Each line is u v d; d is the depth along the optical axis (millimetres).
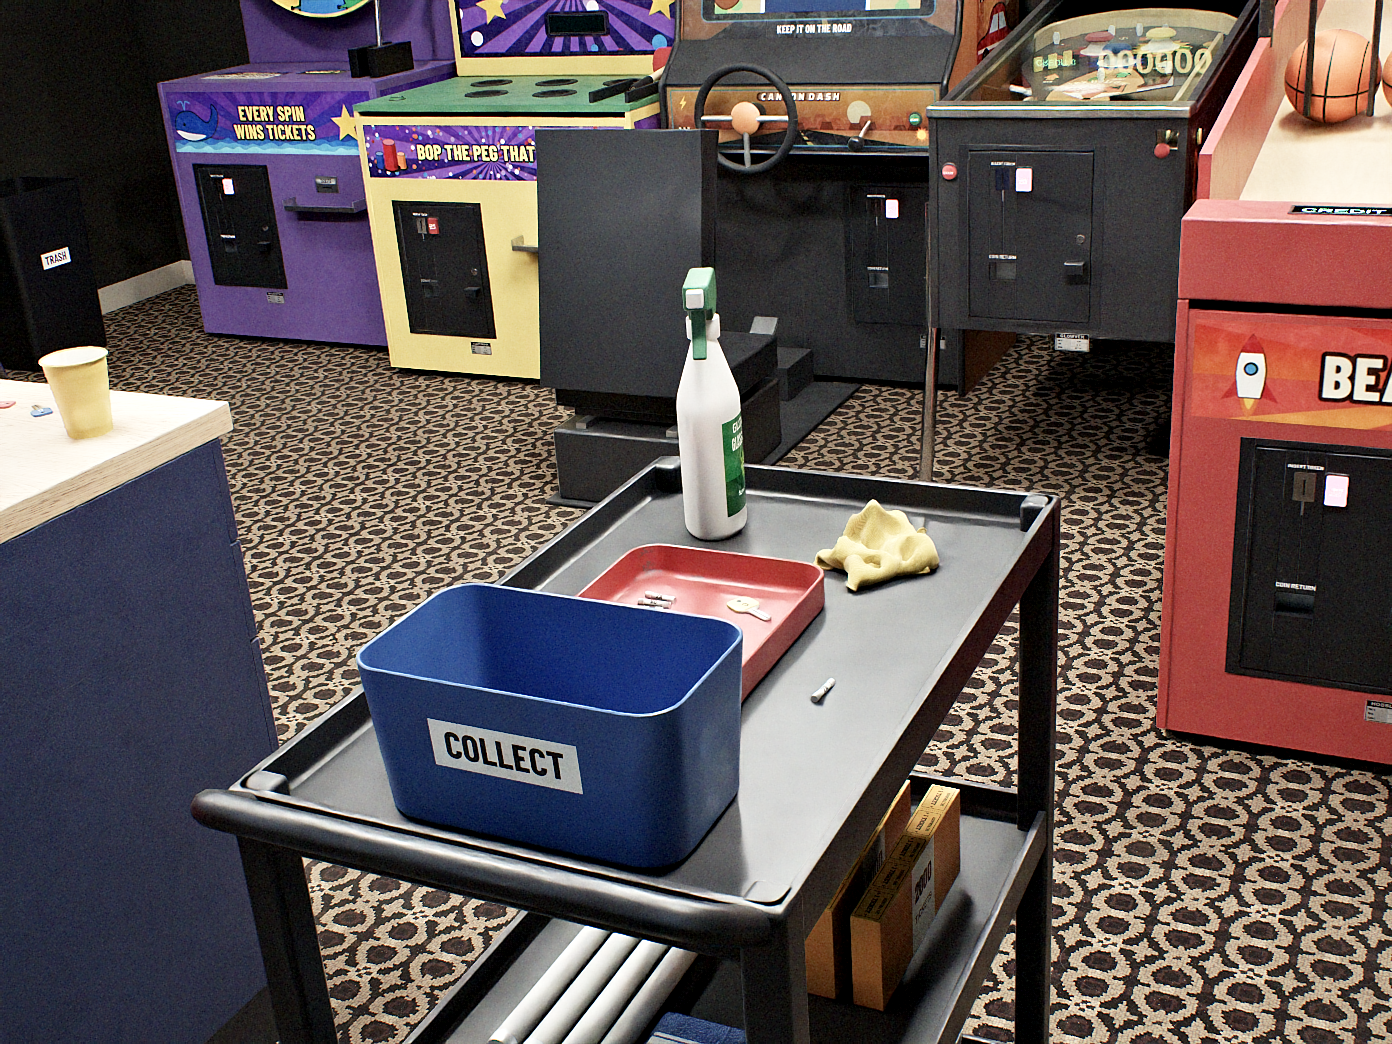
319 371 5291
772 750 1241
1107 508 3792
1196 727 2774
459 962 2380
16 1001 1803
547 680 1253
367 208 5229
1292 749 2766
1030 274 3579
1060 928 2359
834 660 1371
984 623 1380
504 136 4674
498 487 4191
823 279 4673
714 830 1145
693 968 1554
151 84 6280
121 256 6267
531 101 4657
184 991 2054
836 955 1486
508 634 1254
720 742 1130
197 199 5522
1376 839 2510
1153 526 3678
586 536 1630
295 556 3854
